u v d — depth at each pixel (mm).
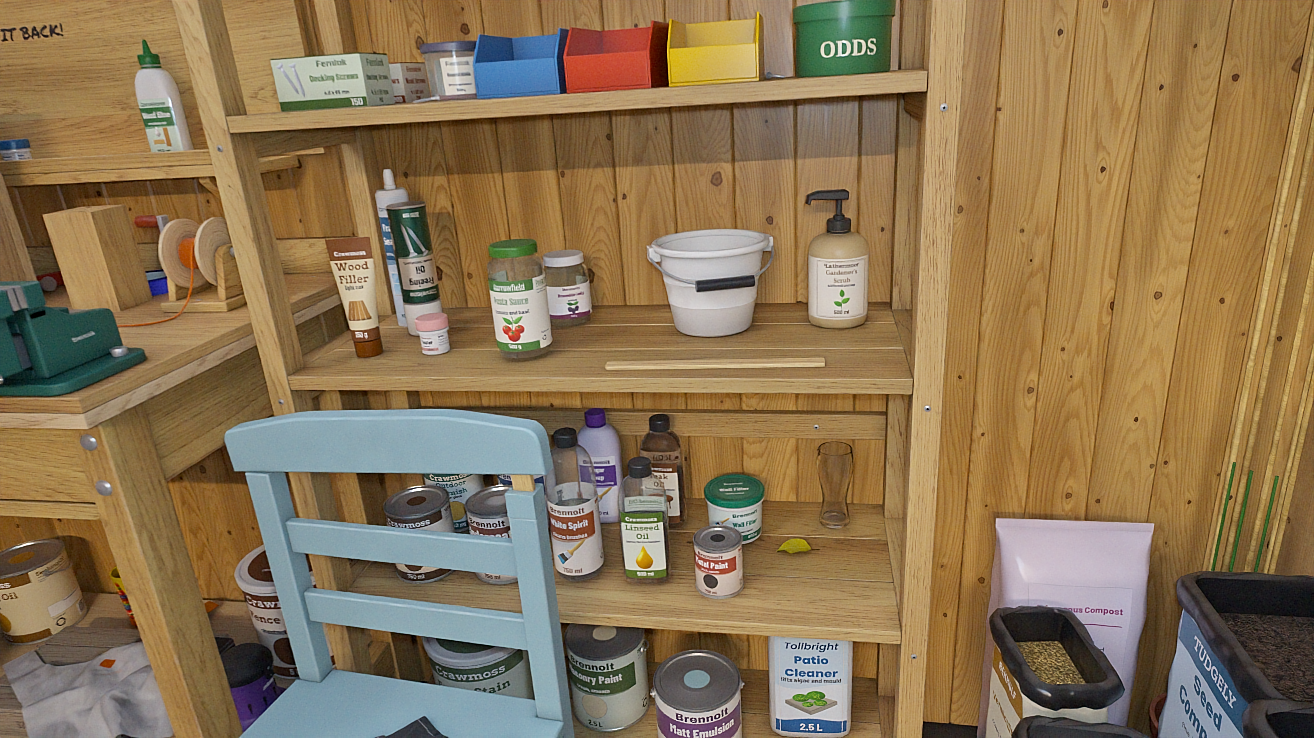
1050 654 1193
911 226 1235
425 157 1385
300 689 1126
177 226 1252
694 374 1062
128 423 1020
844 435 1401
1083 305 1277
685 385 1055
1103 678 1082
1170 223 1214
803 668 1401
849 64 981
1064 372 1319
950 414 1378
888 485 1392
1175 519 1372
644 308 1381
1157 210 1211
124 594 1698
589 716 1502
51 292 1463
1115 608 1252
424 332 1194
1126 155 1192
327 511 1258
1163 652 1463
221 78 1031
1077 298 1275
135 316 1250
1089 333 1291
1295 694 1014
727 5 1220
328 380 1150
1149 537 1267
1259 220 1191
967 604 1499
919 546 1074
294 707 1093
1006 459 1388
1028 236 1256
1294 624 1134
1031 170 1222
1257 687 953
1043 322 1297
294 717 1076
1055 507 1403
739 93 917
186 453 1123
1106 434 1343
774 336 1191
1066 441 1359
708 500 1353
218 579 1817
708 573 1214
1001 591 1325
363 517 1560
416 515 1271
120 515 1024
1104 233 1235
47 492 1046
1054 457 1372
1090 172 1209
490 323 1355
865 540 1349
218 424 1183
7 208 1319
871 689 1562
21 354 919
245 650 1381
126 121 1422
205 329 1150
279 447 1009
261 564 1534
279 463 1019
